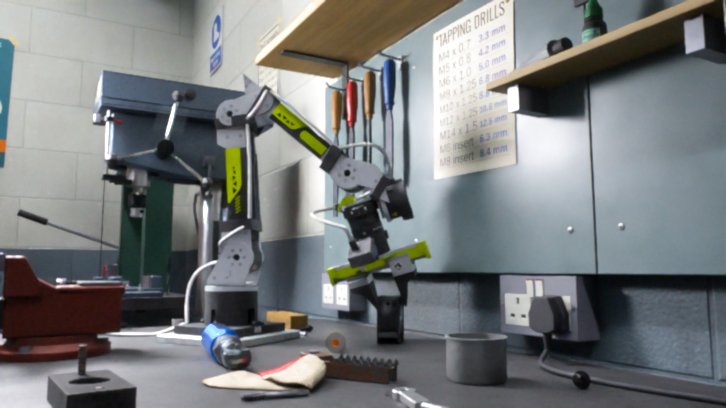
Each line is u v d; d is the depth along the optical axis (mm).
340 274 1039
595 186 763
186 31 3053
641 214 703
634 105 719
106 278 2747
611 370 725
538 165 852
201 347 944
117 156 1421
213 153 1571
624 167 727
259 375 672
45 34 2719
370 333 1144
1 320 825
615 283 769
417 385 634
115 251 2778
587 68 755
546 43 851
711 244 628
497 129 930
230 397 576
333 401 558
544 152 843
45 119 2684
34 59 2686
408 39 1177
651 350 719
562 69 758
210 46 2716
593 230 762
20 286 814
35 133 2658
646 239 695
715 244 624
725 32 607
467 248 982
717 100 631
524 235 869
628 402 552
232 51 2411
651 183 693
